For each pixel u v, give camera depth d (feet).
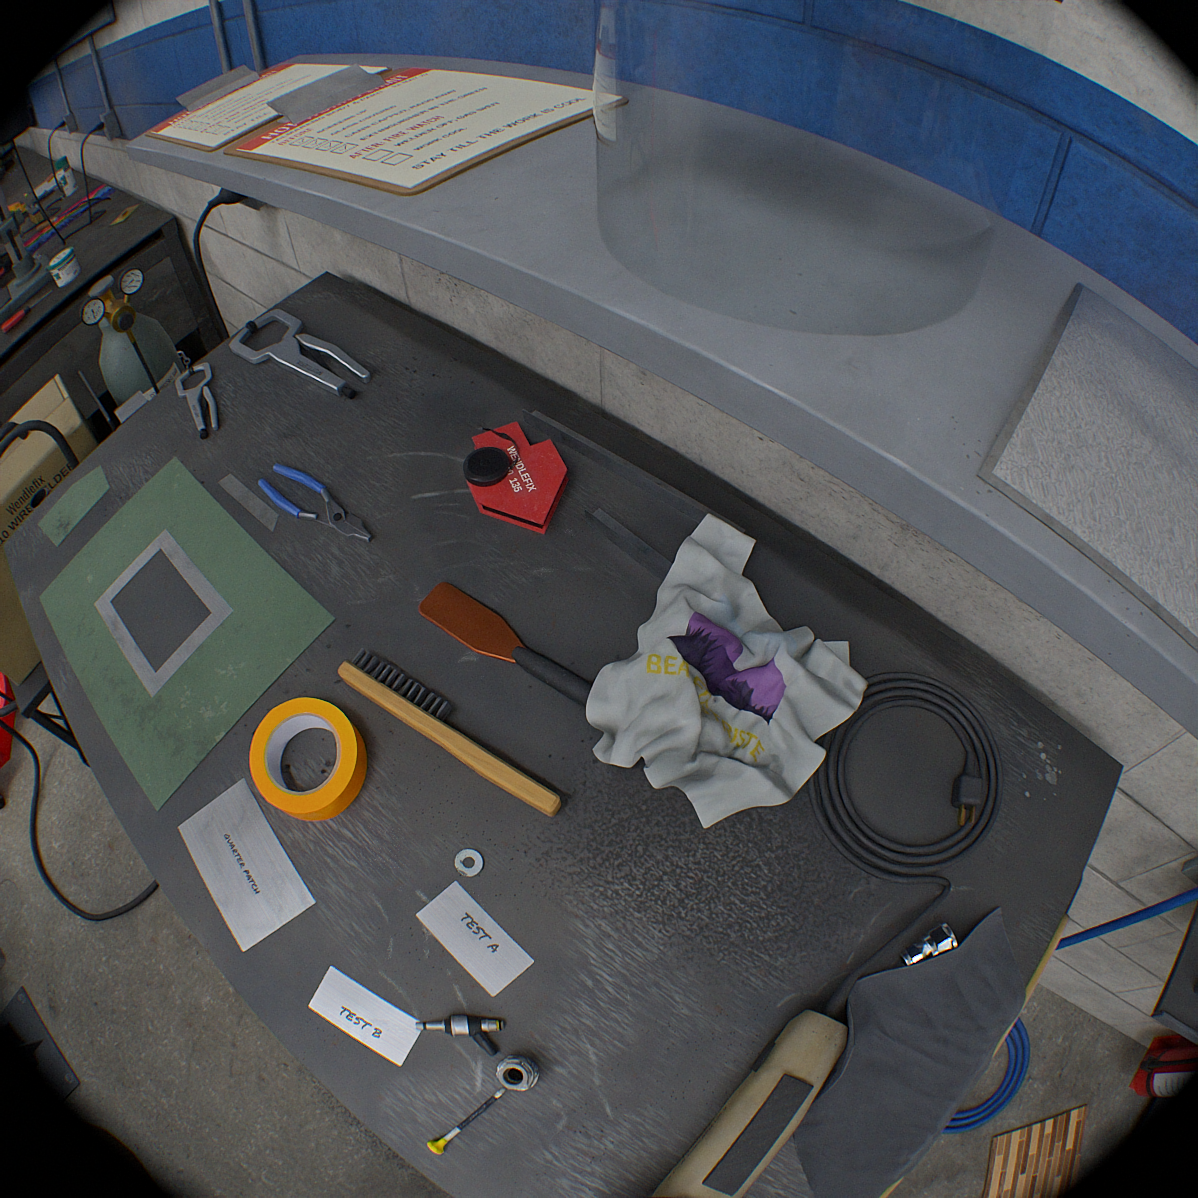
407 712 2.059
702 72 1.509
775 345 0.957
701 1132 1.441
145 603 2.356
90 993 3.655
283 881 1.823
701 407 2.544
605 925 1.800
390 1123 1.425
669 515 2.560
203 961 4.029
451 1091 1.504
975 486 0.821
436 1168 1.351
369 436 2.796
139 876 4.339
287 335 3.143
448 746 2.010
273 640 2.276
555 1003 1.671
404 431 2.805
